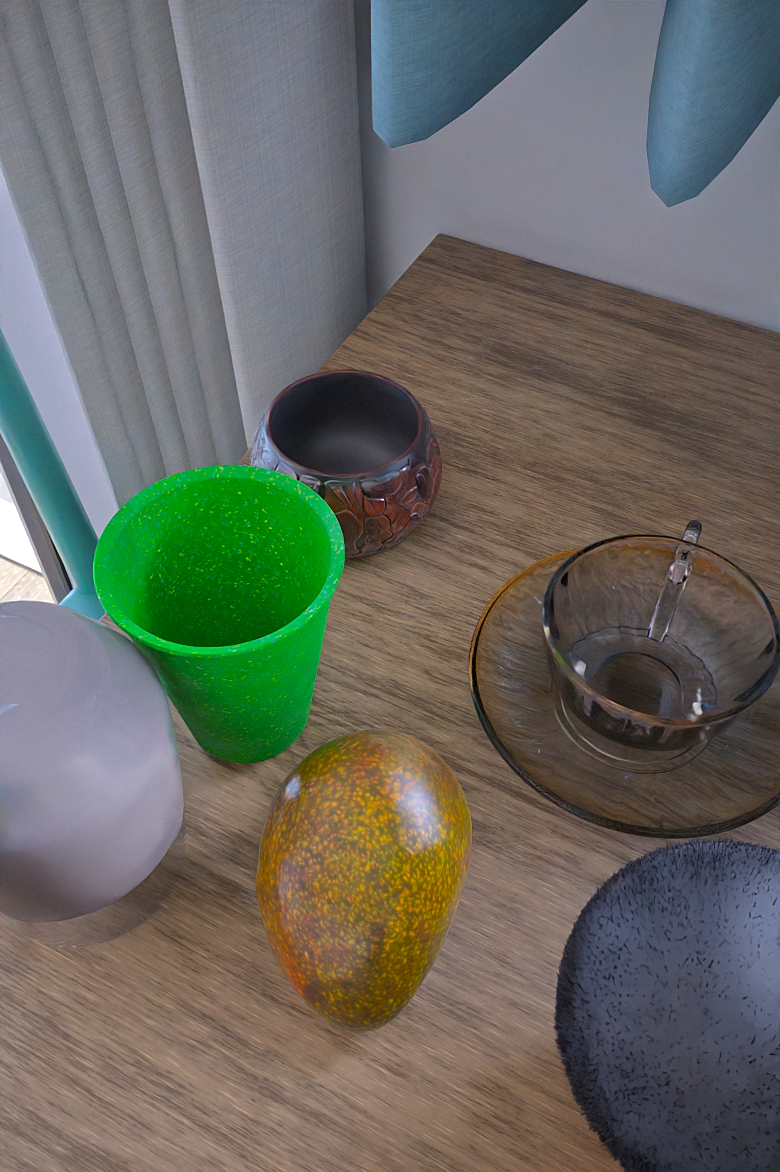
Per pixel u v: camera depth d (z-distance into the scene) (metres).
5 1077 0.342
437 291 0.618
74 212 0.610
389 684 0.440
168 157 0.543
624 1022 0.250
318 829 0.321
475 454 0.530
